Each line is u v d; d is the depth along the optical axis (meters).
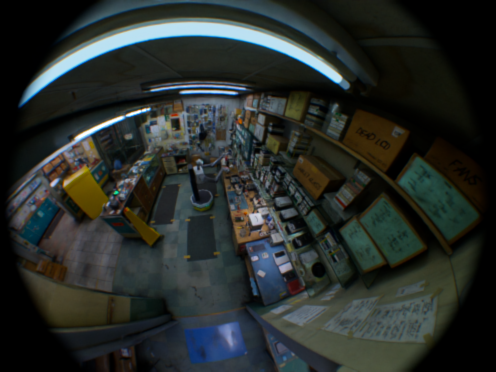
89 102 0.413
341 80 0.207
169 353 0.545
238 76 0.753
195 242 2.116
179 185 3.255
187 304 1.248
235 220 1.784
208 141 3.691
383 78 0.126
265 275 1.214
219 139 3.761
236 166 3.031
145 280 1.305
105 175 2.607
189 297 1.344
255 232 1.705
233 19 0.070
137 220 1.426
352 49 0.091
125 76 0.310
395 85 0.112
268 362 0.659
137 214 1.841
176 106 2.449
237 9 0.054
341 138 0.490
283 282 1.156
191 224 2.402
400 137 0.192
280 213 1.211
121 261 1.348
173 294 1.305
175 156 3.353
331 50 0.120
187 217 2.517
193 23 0.077
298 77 0.495
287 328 0.349
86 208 1.406
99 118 0.833
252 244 1.514
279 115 0.922
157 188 2.862
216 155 4.156
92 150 2.009
